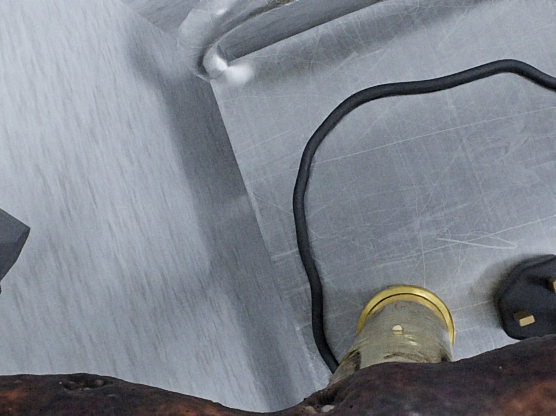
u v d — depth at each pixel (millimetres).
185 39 331
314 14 648
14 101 282
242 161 382
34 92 303
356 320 364
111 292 312
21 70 297
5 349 217
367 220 364
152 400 54
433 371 51
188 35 327
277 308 603
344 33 370
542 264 319
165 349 346
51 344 246
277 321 587
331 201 369
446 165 355
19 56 299
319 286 364
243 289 523
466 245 351
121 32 455
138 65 467
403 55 362
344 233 367
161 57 530
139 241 365
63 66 344
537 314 318
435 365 54
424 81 352
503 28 348
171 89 526
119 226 347
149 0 492
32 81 304
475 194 350
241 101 383
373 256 363
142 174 405
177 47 348
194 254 444
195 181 504
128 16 482
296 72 376
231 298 486
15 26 303
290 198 375
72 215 301
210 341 414
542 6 343
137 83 452
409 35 361
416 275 357
